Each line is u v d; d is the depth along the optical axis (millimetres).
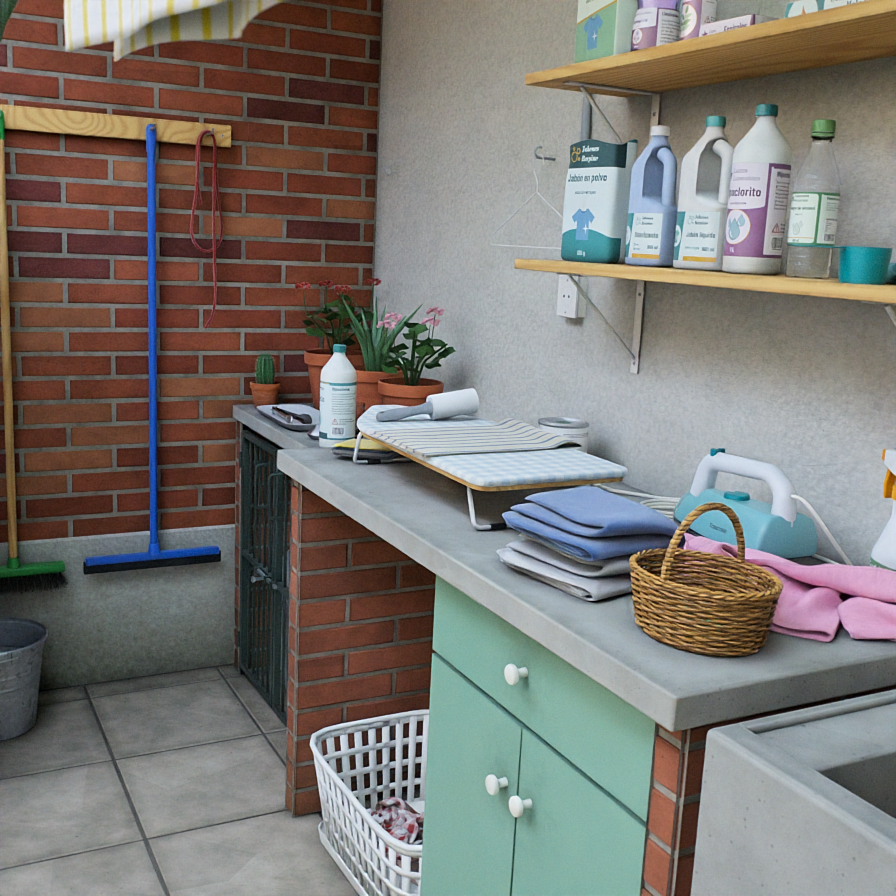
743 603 1263
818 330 1743
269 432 2895
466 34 2753
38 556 3058
